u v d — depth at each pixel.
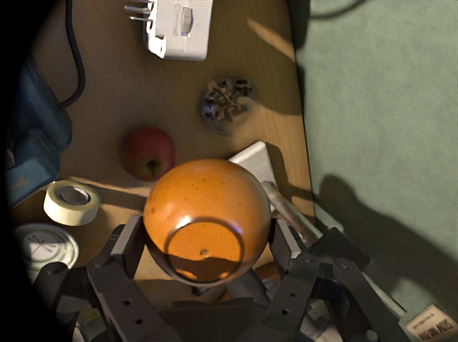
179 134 0.306
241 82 0.310
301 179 0.532
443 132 0.234
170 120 0.290
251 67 0.322
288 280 0.095
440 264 0.342
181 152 0.320
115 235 0.116
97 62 0.213
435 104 0.225
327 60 0.313
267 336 0.068
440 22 0.180
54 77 0.194
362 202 0.434
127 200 0.304
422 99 0.234
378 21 0.225
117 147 0.265
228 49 0.290
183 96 0.285
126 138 0.237
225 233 0.118
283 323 0.076
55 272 0.078
